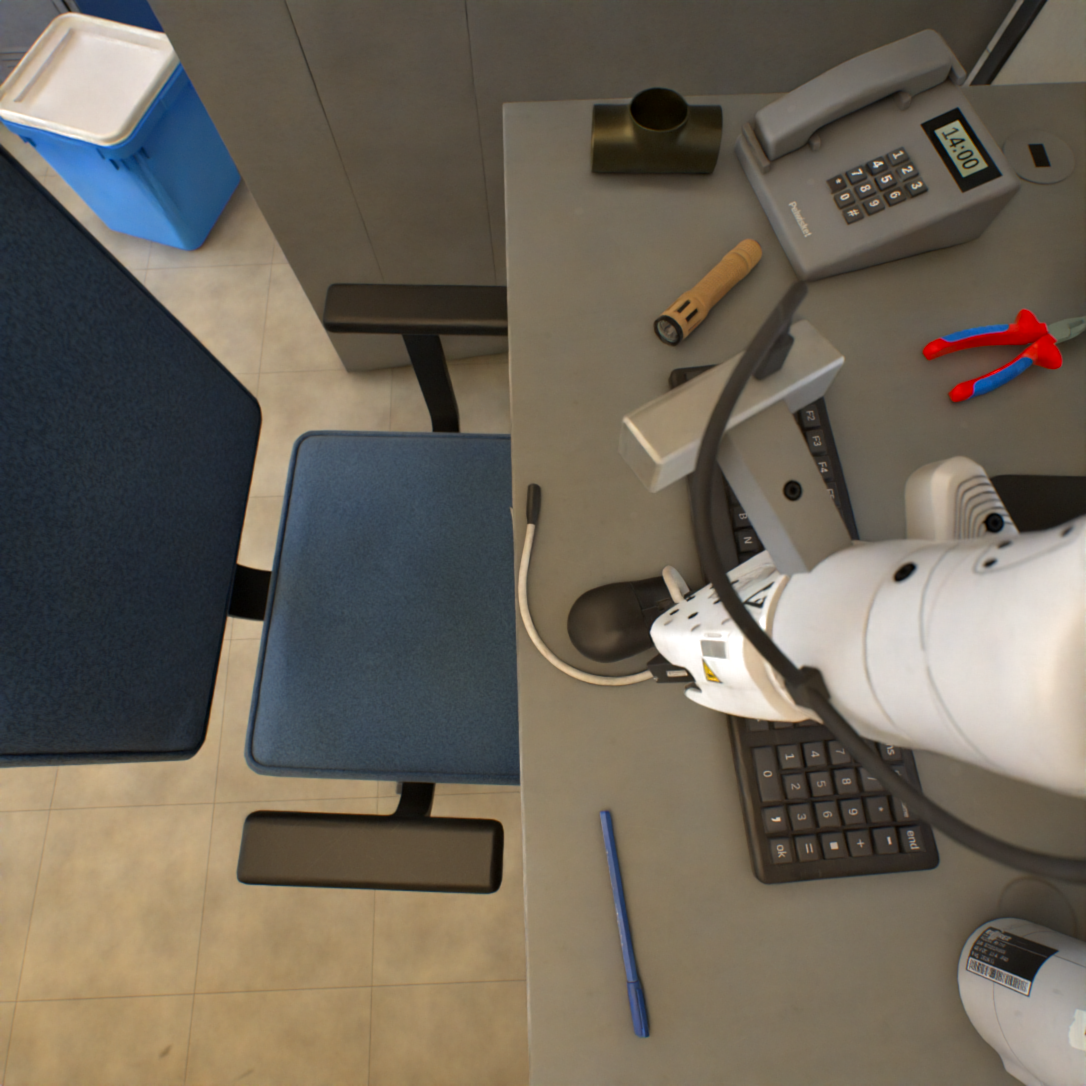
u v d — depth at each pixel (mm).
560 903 478
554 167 692
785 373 247
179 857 1151
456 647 799
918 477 260
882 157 627
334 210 1018
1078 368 614
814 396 265
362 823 552
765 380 246
